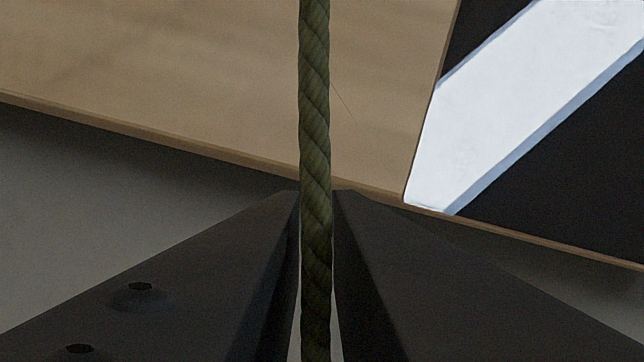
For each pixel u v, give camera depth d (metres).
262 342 0.123
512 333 0.106
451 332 0.106
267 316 0.125
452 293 0.114
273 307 0.129
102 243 0.257
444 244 0.126
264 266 0.121
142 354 0.102
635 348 0.102
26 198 0.260
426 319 0.109
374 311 0.118
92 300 0.112
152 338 0.105
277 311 0.132
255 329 0.117
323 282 0.137
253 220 0.133
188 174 0.259
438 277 0.118
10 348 0.102
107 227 0.258
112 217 0.258
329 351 0.143
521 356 0.102
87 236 0.258
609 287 0.251
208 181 0.259
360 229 0.131
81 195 0.260
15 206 0.260
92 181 0.260
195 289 0.115
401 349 0.105
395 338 0.108
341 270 0.141
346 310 0.138
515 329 0.107
